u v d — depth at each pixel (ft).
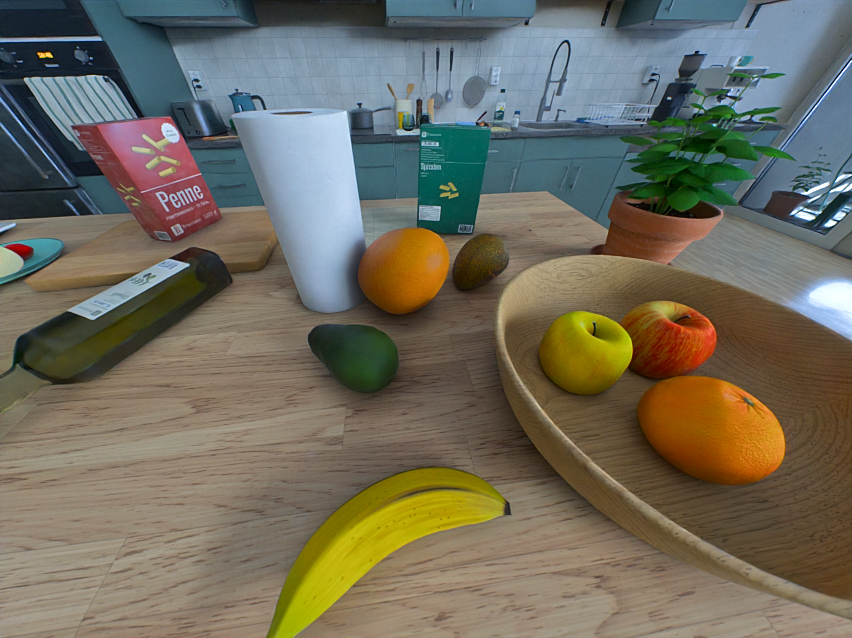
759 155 6.594
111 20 4.276
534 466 0.725
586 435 0.754
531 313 1.073
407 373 0.963
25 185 5.073
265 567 0.578
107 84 4.421
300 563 0.510
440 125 1.530
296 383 0.936
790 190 9.629
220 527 0.632
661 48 6.497
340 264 1.082
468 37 5.977
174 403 0.882
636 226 1.181
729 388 0.611
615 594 0.541
